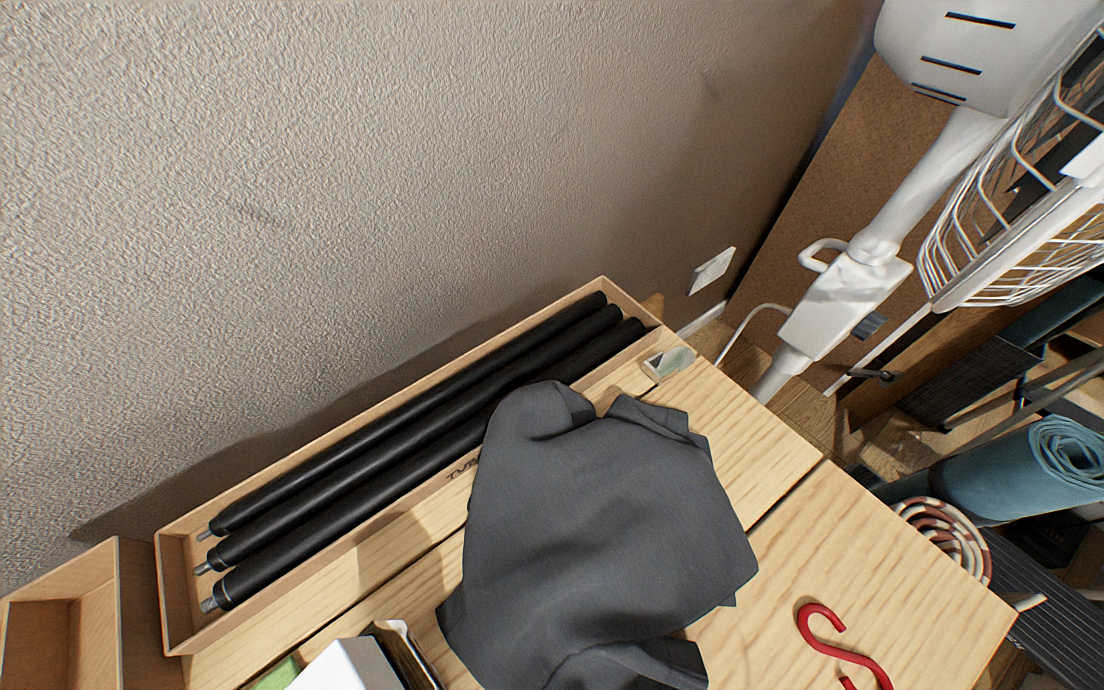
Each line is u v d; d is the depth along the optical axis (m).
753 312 0.532
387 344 0.511
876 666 0.232
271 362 0.426
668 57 0.469
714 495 0.283
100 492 0.409
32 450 0.344
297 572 0.266
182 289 0.329
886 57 0.286
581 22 0.378
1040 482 0.389
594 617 0.252
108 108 0.240
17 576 0.418
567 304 0.407
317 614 0.270
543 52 0.376
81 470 0.382
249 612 0.264
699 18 0.457
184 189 0.287
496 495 0.283
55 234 0.263
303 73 0.283
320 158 0.325
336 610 0.271
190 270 0.323
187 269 0.322
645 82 0.474
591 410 0.333
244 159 0.296
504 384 0.344
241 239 0.330
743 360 1.190
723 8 0.468
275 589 0.264
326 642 0.261
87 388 0.337
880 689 0.230
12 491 0.357
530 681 0.234
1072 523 0.837
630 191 0.597
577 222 0.573
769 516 0.290
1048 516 0.848
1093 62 0.223
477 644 0.233
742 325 0.558
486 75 0.359
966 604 0.251
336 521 0.280
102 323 0.312
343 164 0.338
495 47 0.347
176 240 0.304
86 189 0.257
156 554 0.276
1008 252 0.192
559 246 0.585
